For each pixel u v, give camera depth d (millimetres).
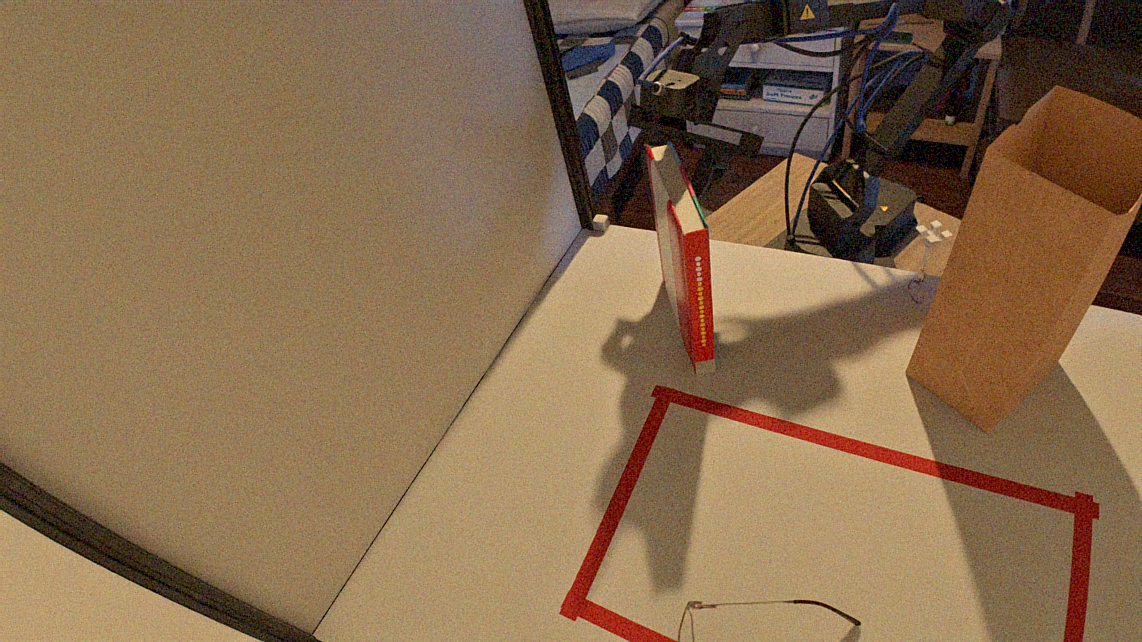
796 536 508
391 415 583
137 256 341
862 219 775
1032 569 437
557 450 622
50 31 267
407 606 543
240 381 425
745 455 571
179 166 352
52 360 307
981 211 413
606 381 669
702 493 555
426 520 601
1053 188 351
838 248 816
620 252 811
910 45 1786
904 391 576
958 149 2138
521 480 608
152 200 342
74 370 319
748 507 536
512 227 703
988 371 487
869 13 596
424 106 532
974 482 498
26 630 163
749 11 577
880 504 508
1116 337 550
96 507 343
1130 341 543
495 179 653
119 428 350
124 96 312
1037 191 363
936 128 2015
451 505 606
